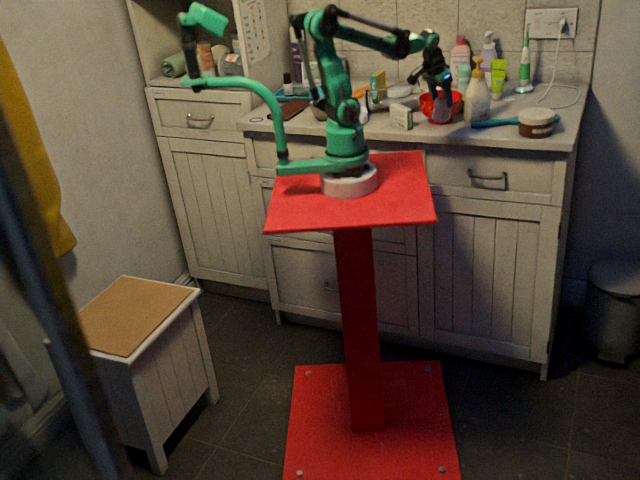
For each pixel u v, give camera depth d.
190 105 2.224
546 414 1.979
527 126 1.671
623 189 2.119
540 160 1.727
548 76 2.030
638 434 1.886
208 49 2.128
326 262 2.213
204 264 2.598
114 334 1.788
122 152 2.230
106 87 2.126
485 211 1.859
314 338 2.394
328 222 1.460
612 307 2.059
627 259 2.145
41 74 1.884
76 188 2.058
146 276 2.432
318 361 2.282
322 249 2.182
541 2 1.935
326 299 2.300
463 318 2.091
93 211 2.138
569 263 2.327
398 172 1.654
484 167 1.800
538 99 1.929
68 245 1.954
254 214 2.353
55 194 1.784
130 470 1.051
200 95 2.177
